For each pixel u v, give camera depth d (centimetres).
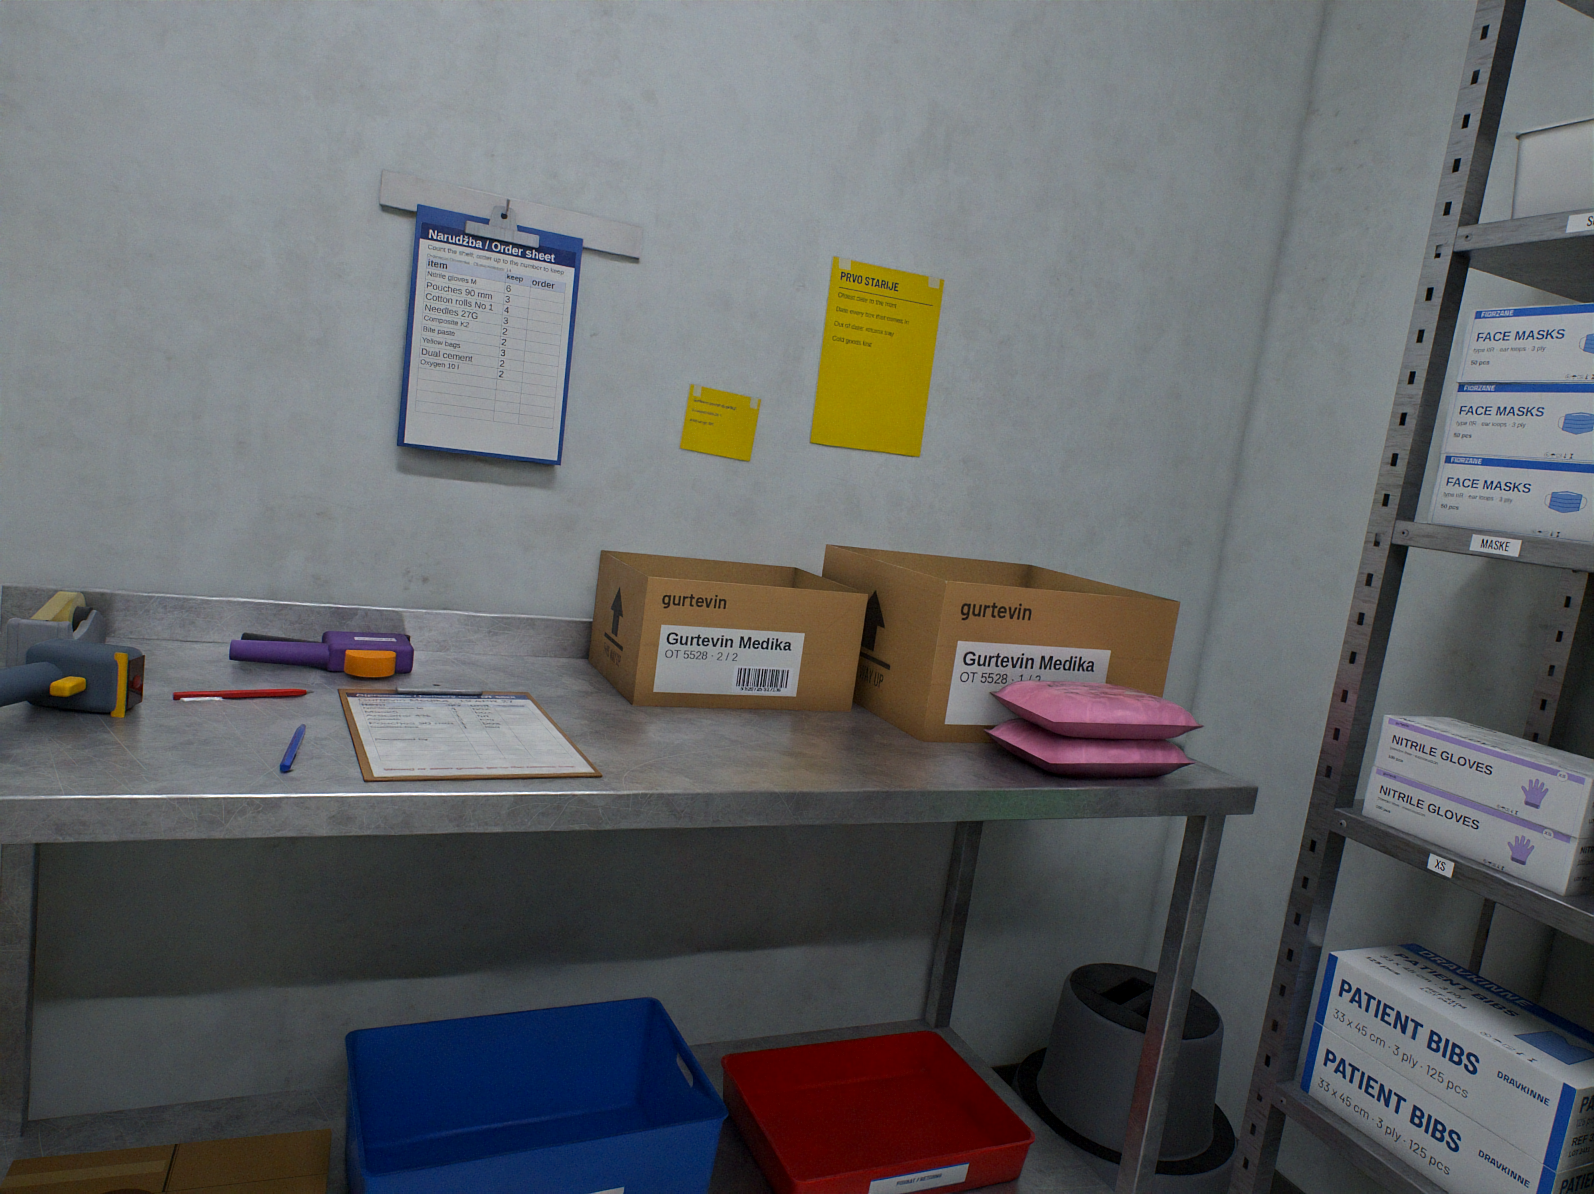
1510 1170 115.6
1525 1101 114.8
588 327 156.0
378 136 140.6
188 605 138.0
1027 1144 154.5
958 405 183.5
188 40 130.5
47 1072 144.4
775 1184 145.8
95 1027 145.8
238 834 90.7
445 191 144.1
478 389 148.8
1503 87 124.3
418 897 160.7
